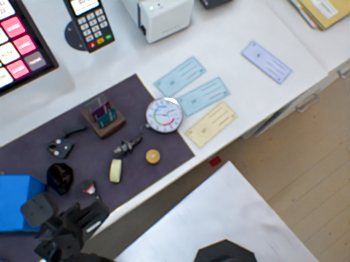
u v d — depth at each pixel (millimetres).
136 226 1522
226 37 1011
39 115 877
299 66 1000
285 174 1668
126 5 987
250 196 967
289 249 928
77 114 887
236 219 941
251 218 946
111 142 870
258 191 1627
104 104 807
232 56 991
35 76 769
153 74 947
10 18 681
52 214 563
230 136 906
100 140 869
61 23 974
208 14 1033
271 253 920
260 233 935
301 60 1007
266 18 1047
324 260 1549
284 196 1631
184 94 934
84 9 773
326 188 1664
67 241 559
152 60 962
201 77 958
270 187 1639
